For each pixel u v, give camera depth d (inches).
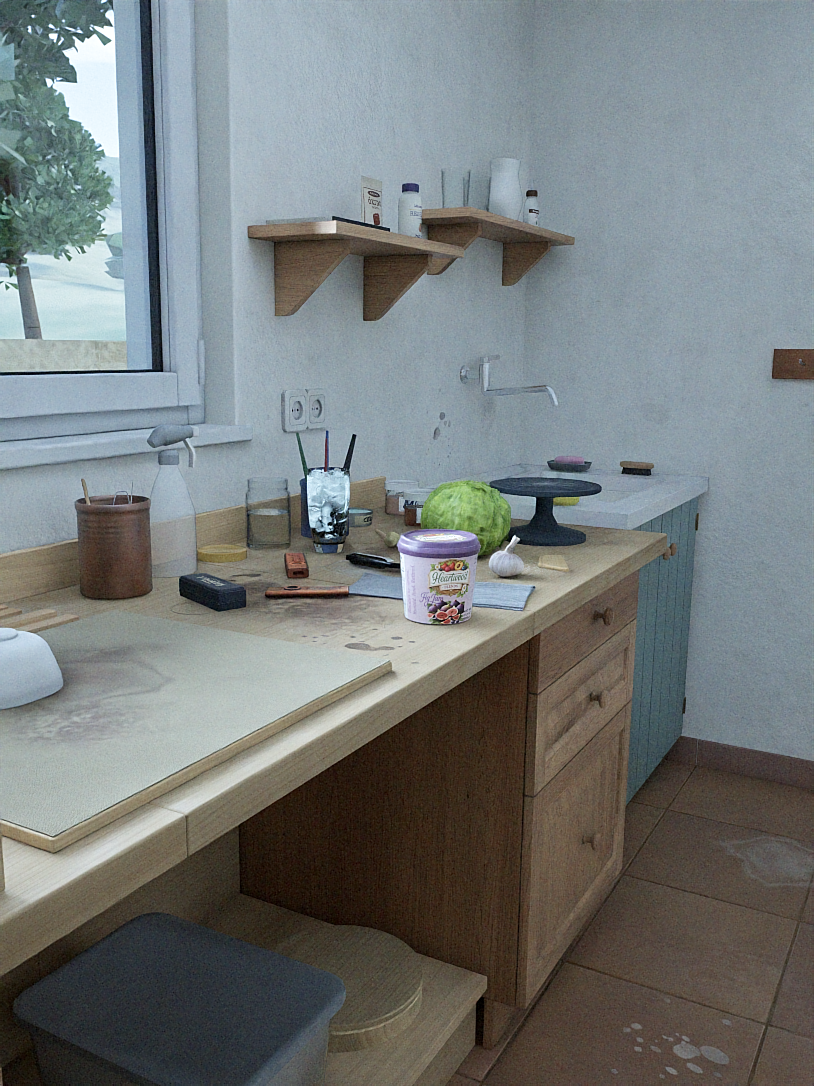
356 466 90.53
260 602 57.76
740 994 76.63
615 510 87.57
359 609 56.49
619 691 80.54
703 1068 68.63
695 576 115.58
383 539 77.21
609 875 83.78
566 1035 71.84
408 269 85.87
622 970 79.49
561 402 120.02
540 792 66.36
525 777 65.39
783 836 102.06
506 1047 70.67
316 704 40.45
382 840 71.84
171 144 68.96
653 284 112.48
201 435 70.61
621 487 111.05
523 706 64.54
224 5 69.60
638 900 89.68
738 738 116.22
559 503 89.87
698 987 77.44
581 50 112.09
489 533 69.39
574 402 119.23
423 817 69.77
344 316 86.26
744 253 107.28
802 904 89.38
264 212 75.25
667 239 110.93
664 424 114.46
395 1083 59.01
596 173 113.53
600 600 73.48
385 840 71.71
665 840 100.80
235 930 74.36
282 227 72.11
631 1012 74.42
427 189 96.61
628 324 114.59
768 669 113.26
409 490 83.15
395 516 87.82
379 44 86.58
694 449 113.27
